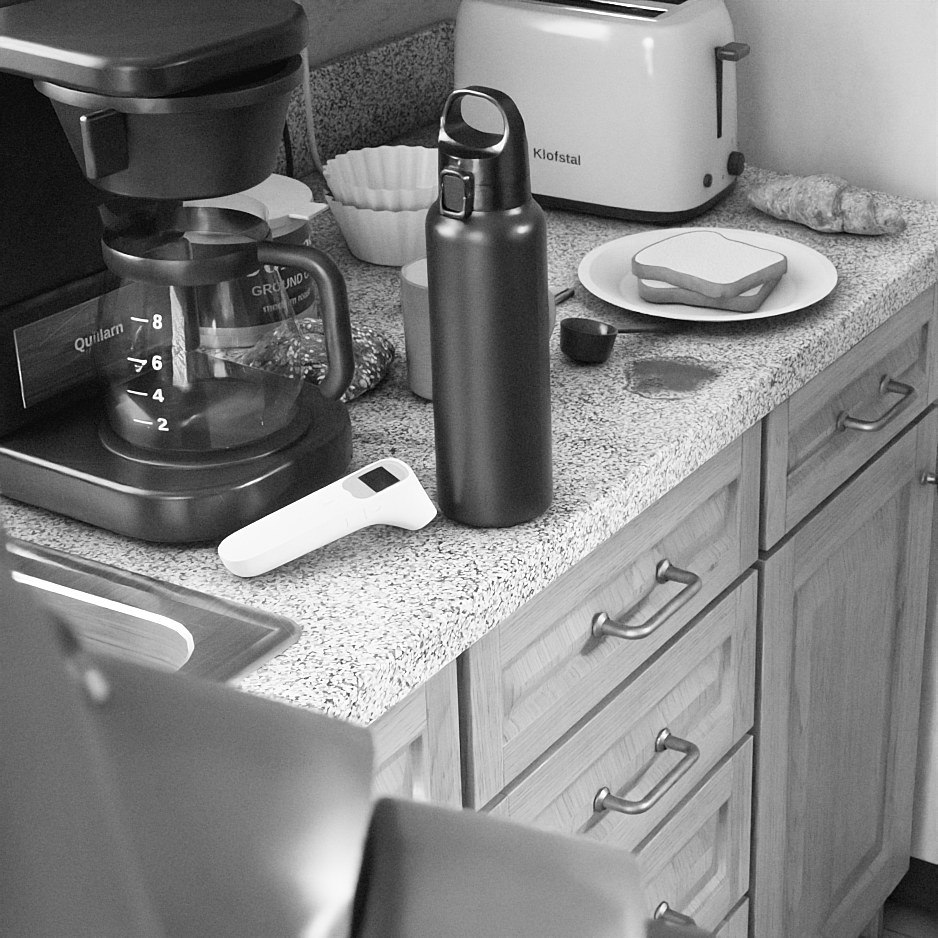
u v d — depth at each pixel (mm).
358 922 374
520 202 1411
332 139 2158
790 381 1801
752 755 1988
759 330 1838
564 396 1696
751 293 1868
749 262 1899
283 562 1415
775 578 1923
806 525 1963
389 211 1887
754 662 1921
